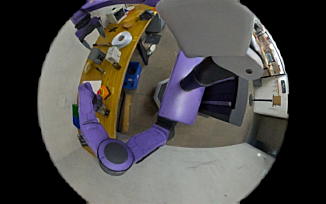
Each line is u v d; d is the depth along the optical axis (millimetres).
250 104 1283
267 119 983
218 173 544
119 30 454
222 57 58
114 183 307
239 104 164
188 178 550
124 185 334
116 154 121
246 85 163
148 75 1218
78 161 262
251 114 1326
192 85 223
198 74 158
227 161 757
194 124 1264
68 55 197
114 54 386
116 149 132
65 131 272
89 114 166
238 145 1265
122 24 451
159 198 278
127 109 1132
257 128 1379
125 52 468
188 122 322
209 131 1279
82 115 147
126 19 448
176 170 687
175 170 686
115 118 492
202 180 489
